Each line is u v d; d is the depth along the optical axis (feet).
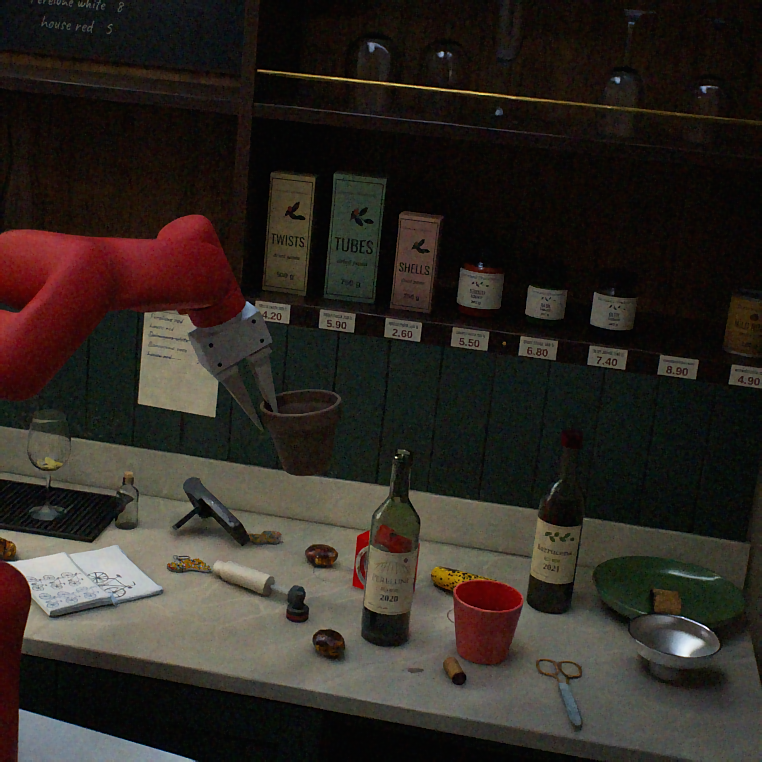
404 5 7.000
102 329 7.811
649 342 6.480
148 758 5.265
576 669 6.357
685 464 7.326
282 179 6.651
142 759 5.255
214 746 6.167
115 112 7.464
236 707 6.061
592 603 7.099
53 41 7.387
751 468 7.259
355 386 7.590
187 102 6.448
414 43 7.041
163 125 7.429
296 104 6.493
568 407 7.375
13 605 4.496
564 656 6.476
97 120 7.497
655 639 6.502
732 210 6.938
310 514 7.827
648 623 6.529
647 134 6.687
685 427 7.273
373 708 5.906
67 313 4.175
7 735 4.666
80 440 8.005
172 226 5.364
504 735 5.813
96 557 6.997
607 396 7.315
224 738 6.145
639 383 7.261
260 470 7.818
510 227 7.191
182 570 6.990
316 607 6.748
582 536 7.528
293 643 6.350
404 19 7.019
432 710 5.864
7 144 7.641
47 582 6.632
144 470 7.968
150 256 4.800
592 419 7.365
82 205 7.646
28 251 4.298
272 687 5.981
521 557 7.615
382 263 7.383
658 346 6.415
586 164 7.026
